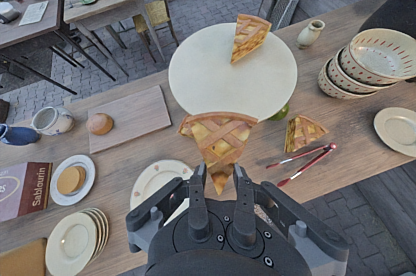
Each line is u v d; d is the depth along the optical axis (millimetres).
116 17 1119
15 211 332
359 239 972
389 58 329
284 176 354
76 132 466
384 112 365
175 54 359
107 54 1373
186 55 354
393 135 354
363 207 1031
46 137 472
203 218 72
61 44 2006
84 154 435
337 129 380
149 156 410
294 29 522
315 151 367
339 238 65
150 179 337
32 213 389
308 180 346
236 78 314
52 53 2038
